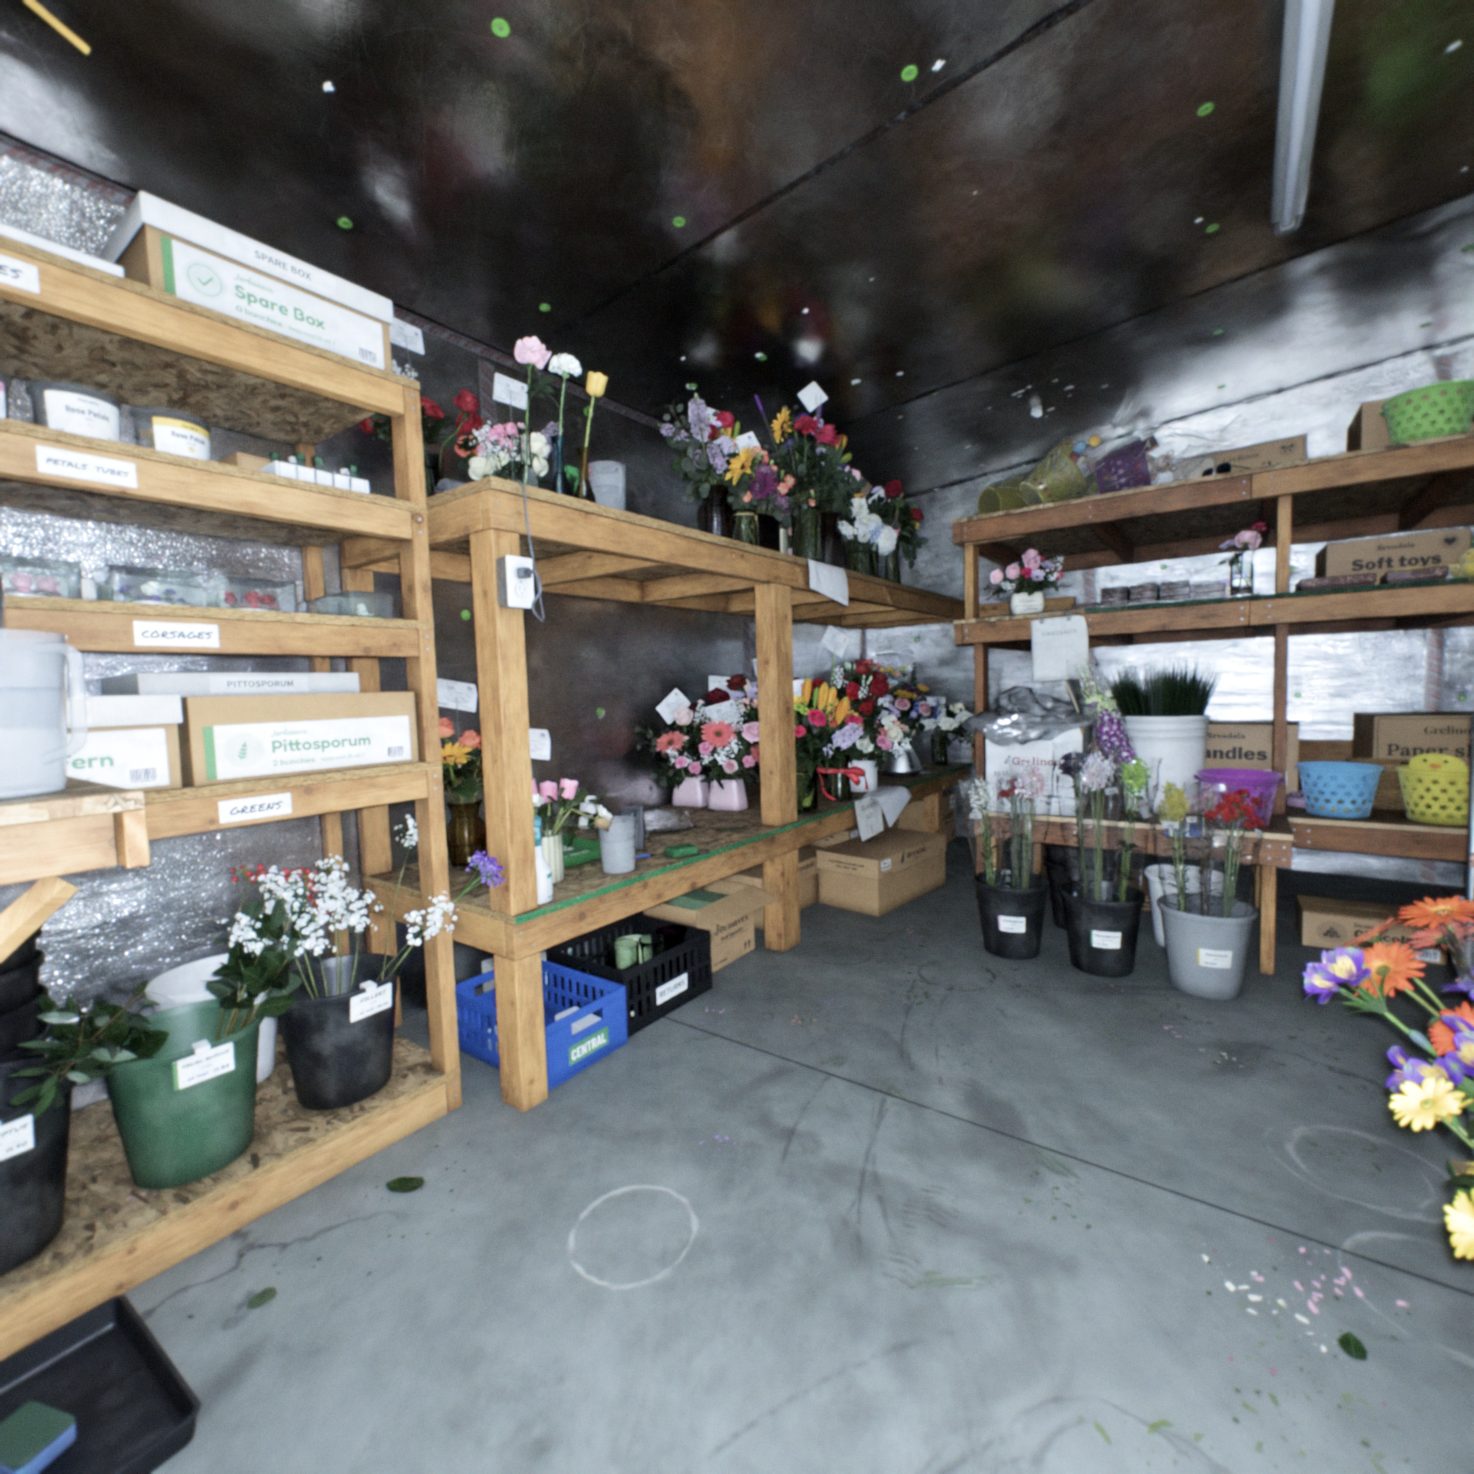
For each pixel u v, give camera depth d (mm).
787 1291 1148
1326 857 3412
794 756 2653
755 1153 1490
